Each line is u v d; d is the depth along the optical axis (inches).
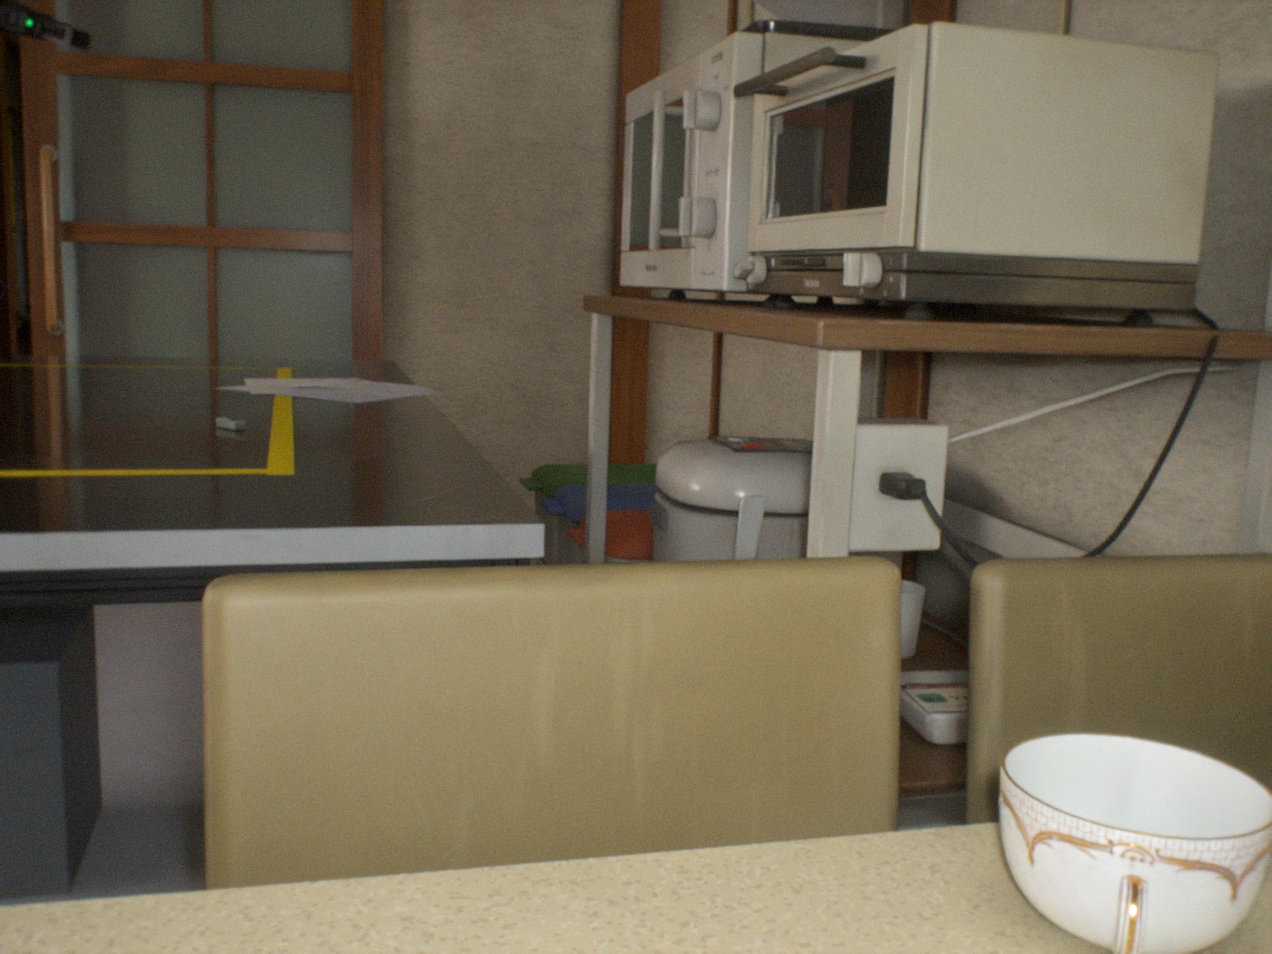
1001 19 61.92
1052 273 39.36
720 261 52.50
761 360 96.53
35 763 55.40
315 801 23.16
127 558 36.89
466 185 137.61
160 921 17.55
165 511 39.89
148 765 71.79
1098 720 26.93
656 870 19.65
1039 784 19.92
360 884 18.85
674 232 56.80
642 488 91.53
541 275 141.40
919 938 17.84
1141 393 51.49
